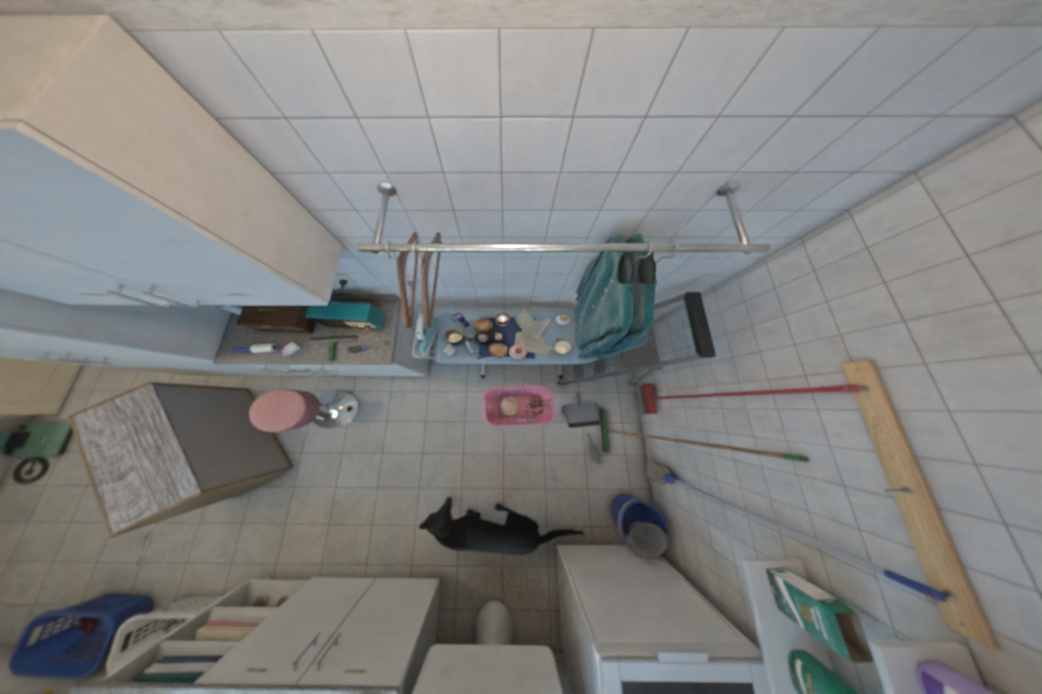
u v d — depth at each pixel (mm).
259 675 1169
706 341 1245
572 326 1584
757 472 1207
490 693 1118
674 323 1810
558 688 1146
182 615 1653
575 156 705
